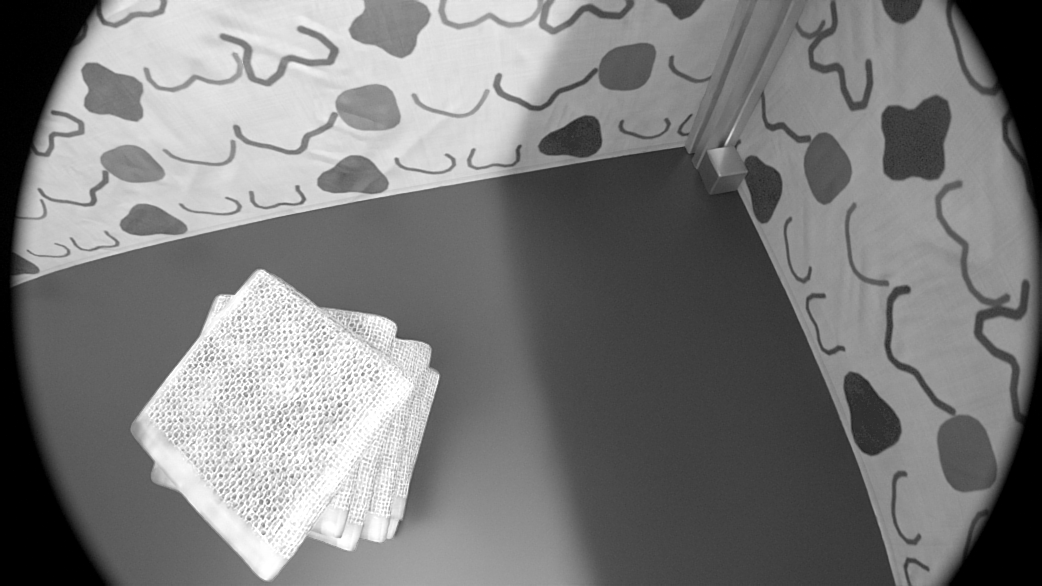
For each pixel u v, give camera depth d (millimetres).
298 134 420
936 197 265
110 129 355
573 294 467
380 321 323
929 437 298
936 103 248
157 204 455
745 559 356
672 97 471
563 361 437
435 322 458
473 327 455
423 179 516
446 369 437
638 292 466
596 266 480
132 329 464
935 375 288
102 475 394
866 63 297
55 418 419
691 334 444
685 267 477
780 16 357
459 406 421
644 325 450
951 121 240
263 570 241
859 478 378
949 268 265
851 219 350
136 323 468
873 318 344
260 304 311
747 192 499
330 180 487
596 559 362
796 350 433
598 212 510
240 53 332
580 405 418
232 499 258
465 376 433
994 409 237
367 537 301
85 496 384
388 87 395
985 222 231
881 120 298
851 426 388
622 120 490
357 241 503
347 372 287
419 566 363
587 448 401
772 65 399
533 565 362
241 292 317
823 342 413
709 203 511
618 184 526
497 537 372
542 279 476
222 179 448
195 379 292
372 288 477
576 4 356
